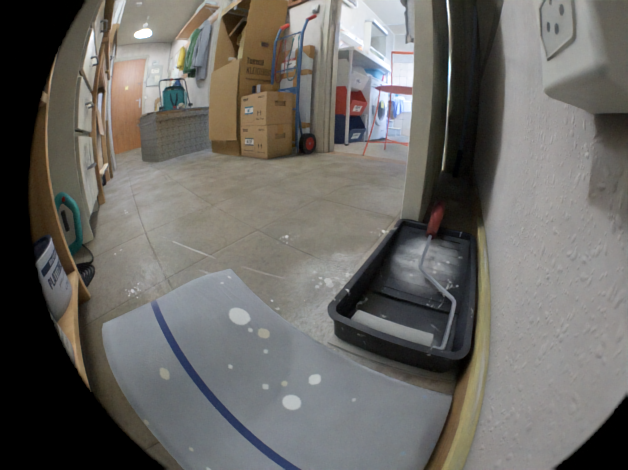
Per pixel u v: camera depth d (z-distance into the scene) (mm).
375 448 82
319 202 649
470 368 142
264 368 144
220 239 406
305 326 242
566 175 95
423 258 319
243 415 91
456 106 1015
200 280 199
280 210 577
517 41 193
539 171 147
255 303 205
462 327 197
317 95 1370
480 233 374
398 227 411
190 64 1910
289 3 1241
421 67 360
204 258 335
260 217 526
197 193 648
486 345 151
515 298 138
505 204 261
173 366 88
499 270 215
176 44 2536
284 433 88
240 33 1394
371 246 440
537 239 129
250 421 88
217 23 1729
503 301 165
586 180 69
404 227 429
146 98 2627
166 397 58
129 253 265
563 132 100
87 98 190
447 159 1117
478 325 184
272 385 132
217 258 344
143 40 1894
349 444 86
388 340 177
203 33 1691
